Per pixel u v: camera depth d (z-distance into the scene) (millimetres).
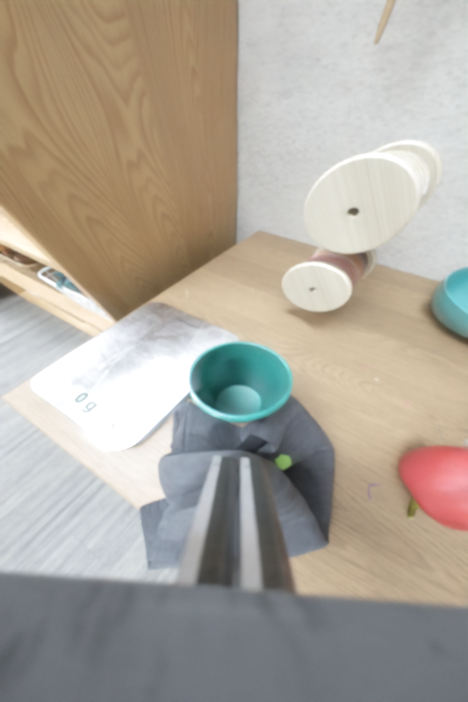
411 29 228
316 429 245
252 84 321
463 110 252
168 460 192
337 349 326
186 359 295
